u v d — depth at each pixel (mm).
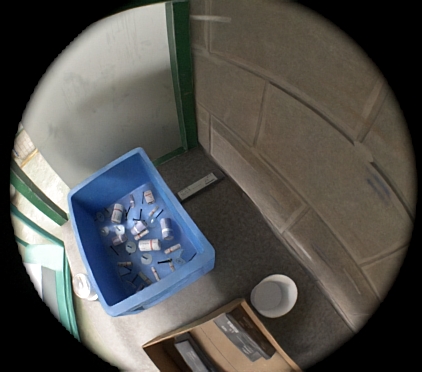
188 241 540
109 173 504
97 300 384
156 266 495
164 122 700
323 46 160
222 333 396
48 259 515
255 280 488
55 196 861
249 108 393
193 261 363
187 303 451
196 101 594
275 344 309
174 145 831
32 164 1033
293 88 259
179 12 296
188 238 544
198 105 591
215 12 262
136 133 654
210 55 386
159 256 512
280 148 375
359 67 134
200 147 766
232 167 614
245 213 607
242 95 386
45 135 383
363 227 251
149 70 489
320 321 389
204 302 454
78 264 484
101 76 399
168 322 414
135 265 492
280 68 254
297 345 353
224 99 452
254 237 562
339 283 367
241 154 527
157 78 531
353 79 155
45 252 529
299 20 155
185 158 733
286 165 385
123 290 437
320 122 252
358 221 259
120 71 429
